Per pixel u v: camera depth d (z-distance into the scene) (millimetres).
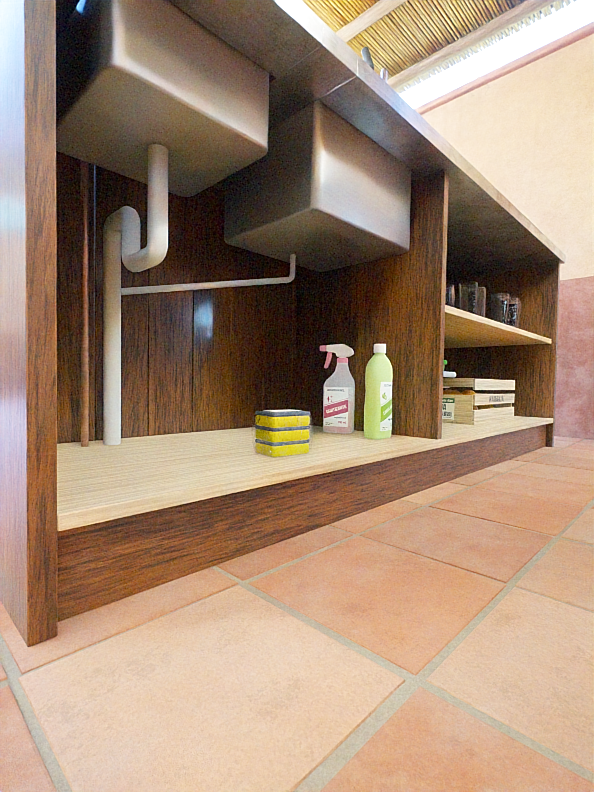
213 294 1275
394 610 541
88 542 522
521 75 2568
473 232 1605
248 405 1388
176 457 829
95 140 783
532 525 879
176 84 662
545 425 2019
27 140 436
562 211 2426
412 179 1198
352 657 446
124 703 378
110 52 596
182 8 659
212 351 1280
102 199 1034
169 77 653
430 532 829
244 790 299
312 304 1478
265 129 796
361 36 2968
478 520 908
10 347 489
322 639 477
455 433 1317
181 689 396
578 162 2368
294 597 571
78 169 993
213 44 707
